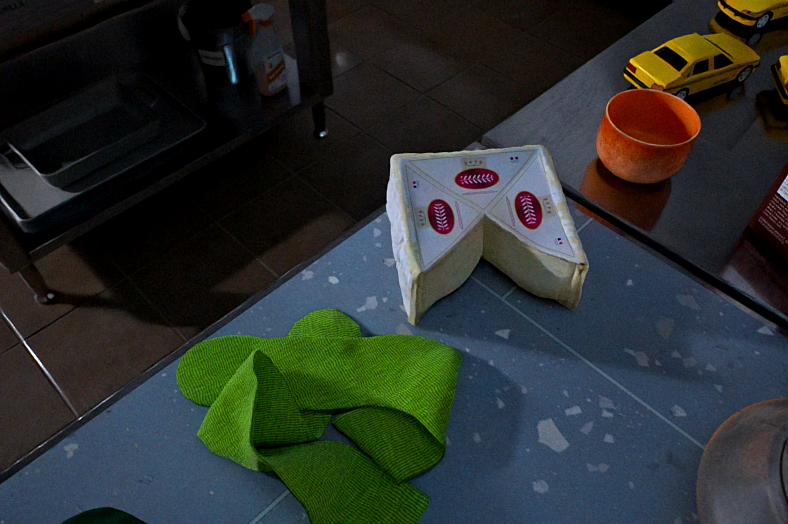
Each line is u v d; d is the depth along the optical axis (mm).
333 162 2080
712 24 937
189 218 1918
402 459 502
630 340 587
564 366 570
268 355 570
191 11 1946
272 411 529
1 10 1222
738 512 420
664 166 678
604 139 698
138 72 2042
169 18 2068
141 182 1720
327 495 475
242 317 602
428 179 624
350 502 489
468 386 557
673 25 935
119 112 1902
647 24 936
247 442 488
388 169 2059
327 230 1890
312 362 564
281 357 567
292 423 521
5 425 1494
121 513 484
